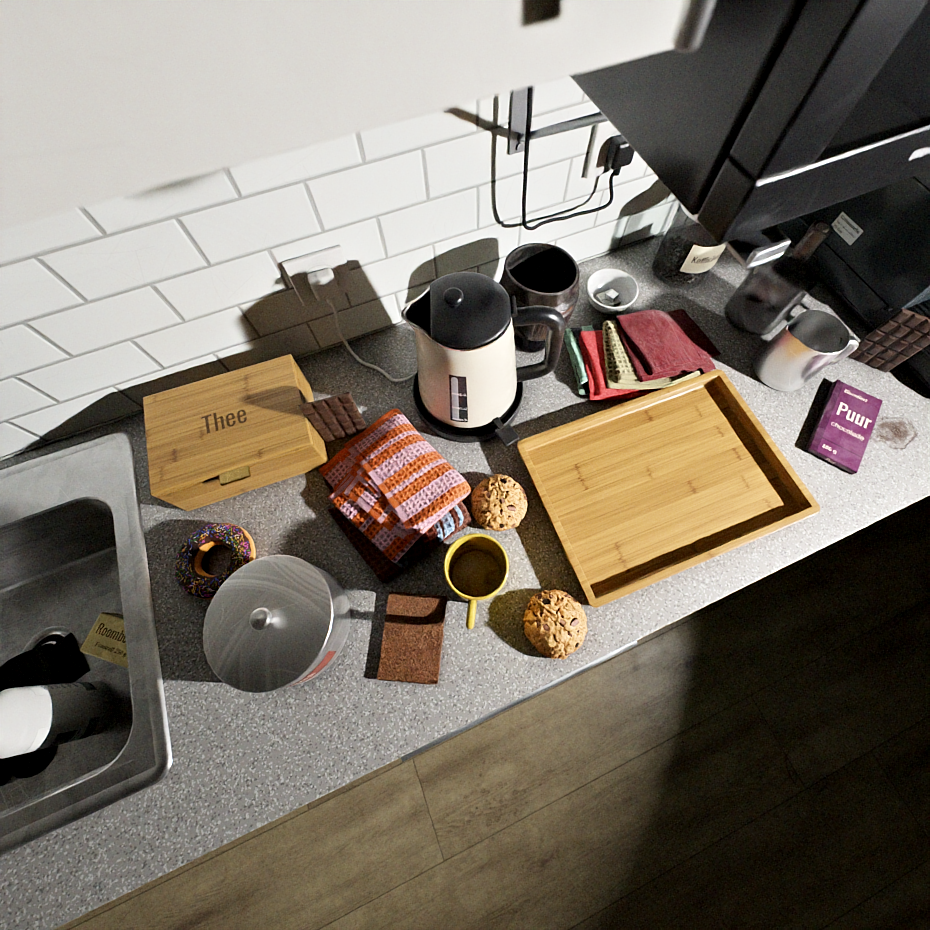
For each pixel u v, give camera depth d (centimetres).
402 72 19.1
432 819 126.1
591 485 69.4
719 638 144.2
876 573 152.0
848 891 119.3
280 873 121.7
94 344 62.1
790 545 66.2
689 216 73.9
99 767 70.1
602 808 126.8
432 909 118.5
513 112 57.4
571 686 139.1
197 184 50.4
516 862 122.2
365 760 56.0
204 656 60.9
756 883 120.1
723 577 64.5
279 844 124.2
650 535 66.2
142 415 75.8
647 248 90.1
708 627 145.6
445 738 75.2
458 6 17.9
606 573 64.1
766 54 24.2
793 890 119.5
